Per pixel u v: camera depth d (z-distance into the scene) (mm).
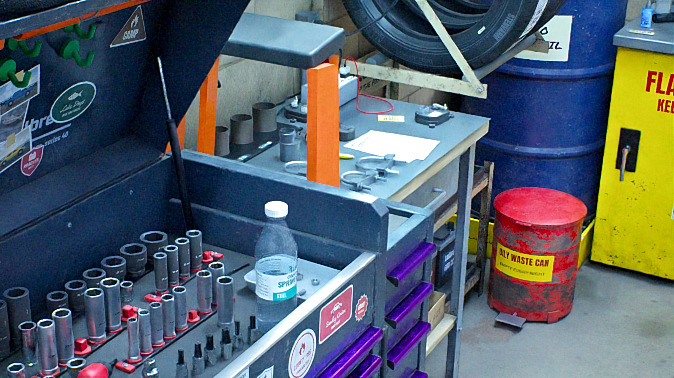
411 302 1989
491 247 4040
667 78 3628
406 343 2020
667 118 3674
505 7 2890
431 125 2867
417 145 2741
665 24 3772
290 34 2263
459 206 3066
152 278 1834
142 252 1806
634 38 3603
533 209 3546
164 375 1564
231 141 2727
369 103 3045
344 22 3351
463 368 3371
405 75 3070
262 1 2907
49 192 1748
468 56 2995
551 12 3129
